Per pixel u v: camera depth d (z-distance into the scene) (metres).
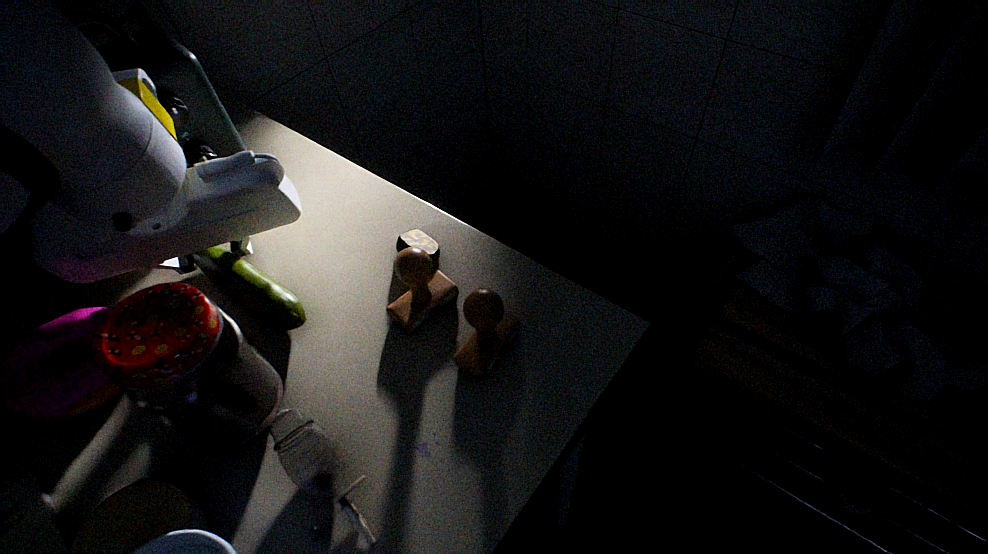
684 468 1.113
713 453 1.129
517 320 0.453
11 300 0.514
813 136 0.838
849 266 0.781
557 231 1.484
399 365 0.450
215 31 0.719
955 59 0.658
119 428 0.427
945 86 0.687
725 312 0.830
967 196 0.791
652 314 1.351
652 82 0.990
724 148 0.989
